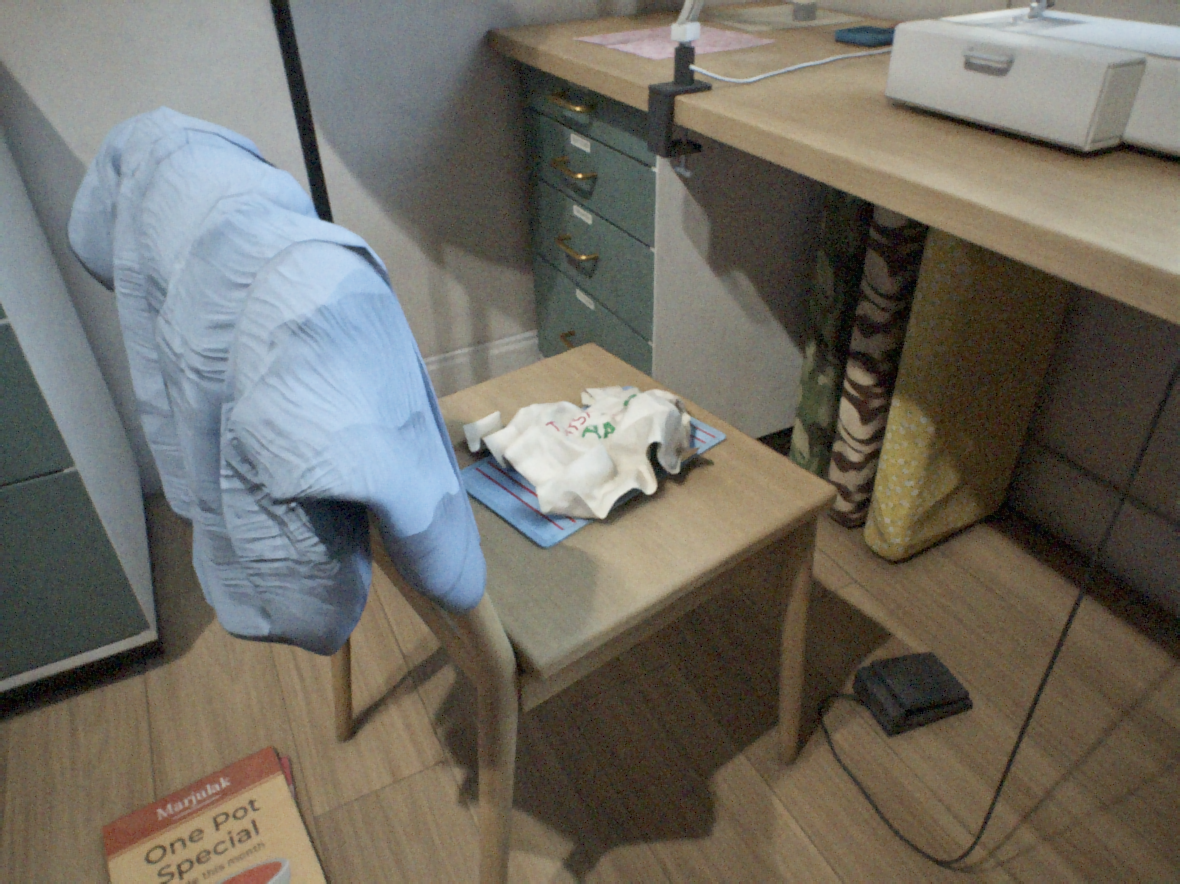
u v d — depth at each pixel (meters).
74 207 0.708
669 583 0.759
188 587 1.428
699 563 0.779
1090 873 0.990
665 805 1.075
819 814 1.060
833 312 1.362
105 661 1.265
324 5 1.379
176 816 1.066
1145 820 1.043
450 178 1.622
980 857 1.009
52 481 1.045
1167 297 0.577
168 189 0.532
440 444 0.539
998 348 1.243
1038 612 1.334
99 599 1.154
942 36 0.870
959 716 1.176
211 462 0.525
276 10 1.068
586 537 0.813
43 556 1.088
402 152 1.556
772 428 1.628
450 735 1.170
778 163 0.902
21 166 1.299
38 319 1.085
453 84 1.537
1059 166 0.768
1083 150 0.776
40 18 1.221
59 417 1.028
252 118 1.413
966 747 1.135
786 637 0.984
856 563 1.437
